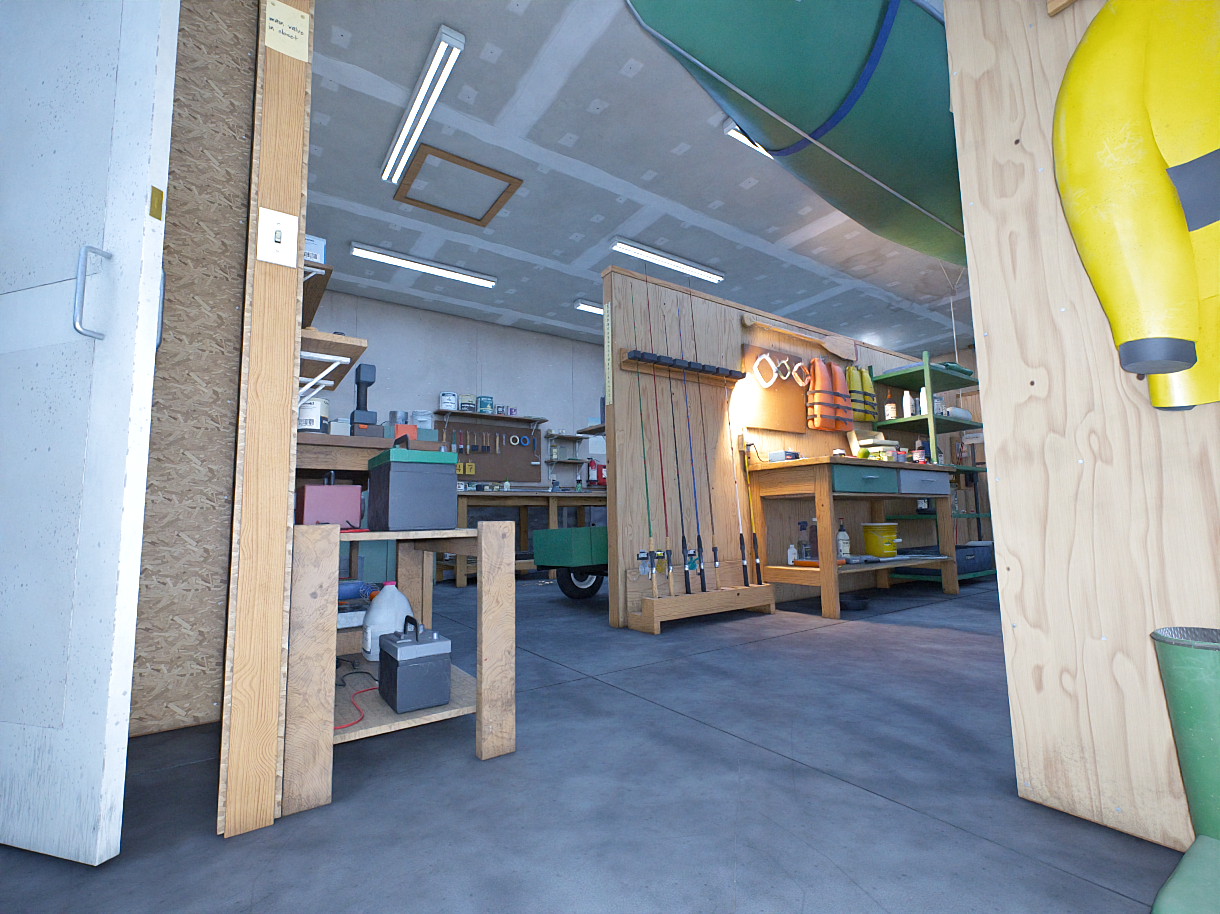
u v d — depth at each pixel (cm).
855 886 83.5
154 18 107.6
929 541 483.7
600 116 302.7
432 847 95.8
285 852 95.3
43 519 102.6
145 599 153.4
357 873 89.1
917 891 82.2
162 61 107.2
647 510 304.3
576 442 658.6
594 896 82.5
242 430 108.0
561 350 660.8
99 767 92.4
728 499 342.4
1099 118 91.9
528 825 102.1
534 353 639.0
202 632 159.8
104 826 91.9
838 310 595.7
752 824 100.9
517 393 621.1
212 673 160.2
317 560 114.6
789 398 384.4
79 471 101.0
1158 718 92.4
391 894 83.9
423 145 320.8
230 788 101.1
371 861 92.2
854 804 107.2
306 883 86.9
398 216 396.5
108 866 92.4
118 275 103.3
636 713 160.0
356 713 130.0
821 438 405.9
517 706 168.2
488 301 552.1
